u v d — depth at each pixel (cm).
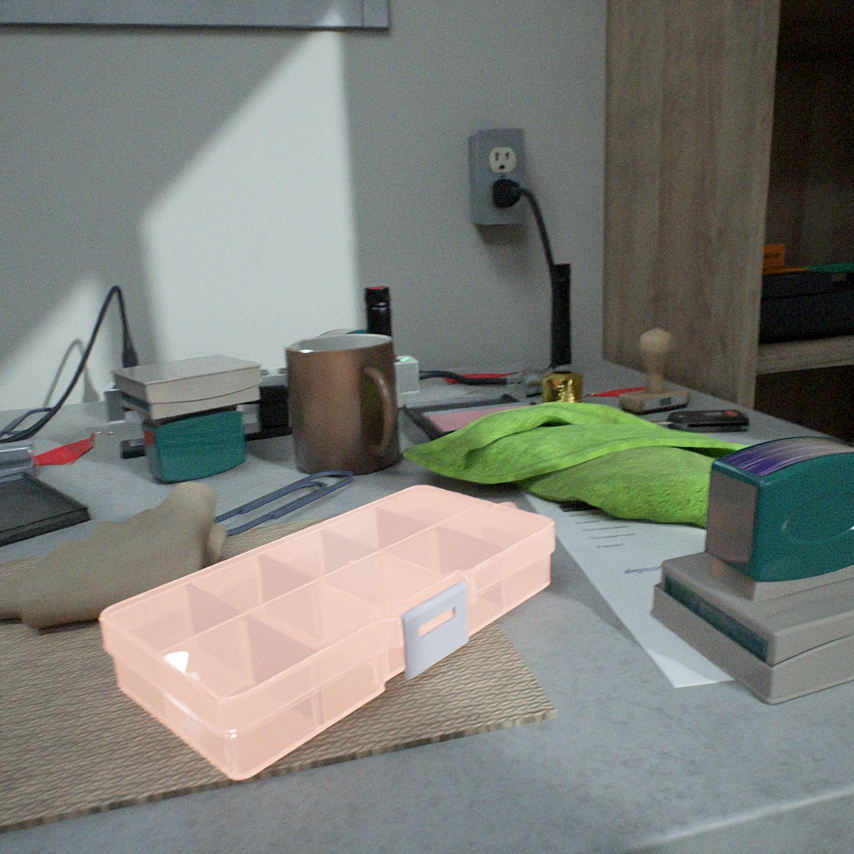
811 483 29.2
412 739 26.9
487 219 91.3
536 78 93.2
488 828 23.2
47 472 61.3
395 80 89.3
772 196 102.8
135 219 86.0
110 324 88.1
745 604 29.9
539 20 91.7
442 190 93.7
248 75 85.3
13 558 44.8
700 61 76.2
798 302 81.7
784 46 90.8
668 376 88.3
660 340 68.7
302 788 25.2
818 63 99.8
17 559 44.0
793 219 104.4
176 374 53.9
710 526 31.5
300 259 91.5
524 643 33.2
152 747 27.2
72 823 24.2
